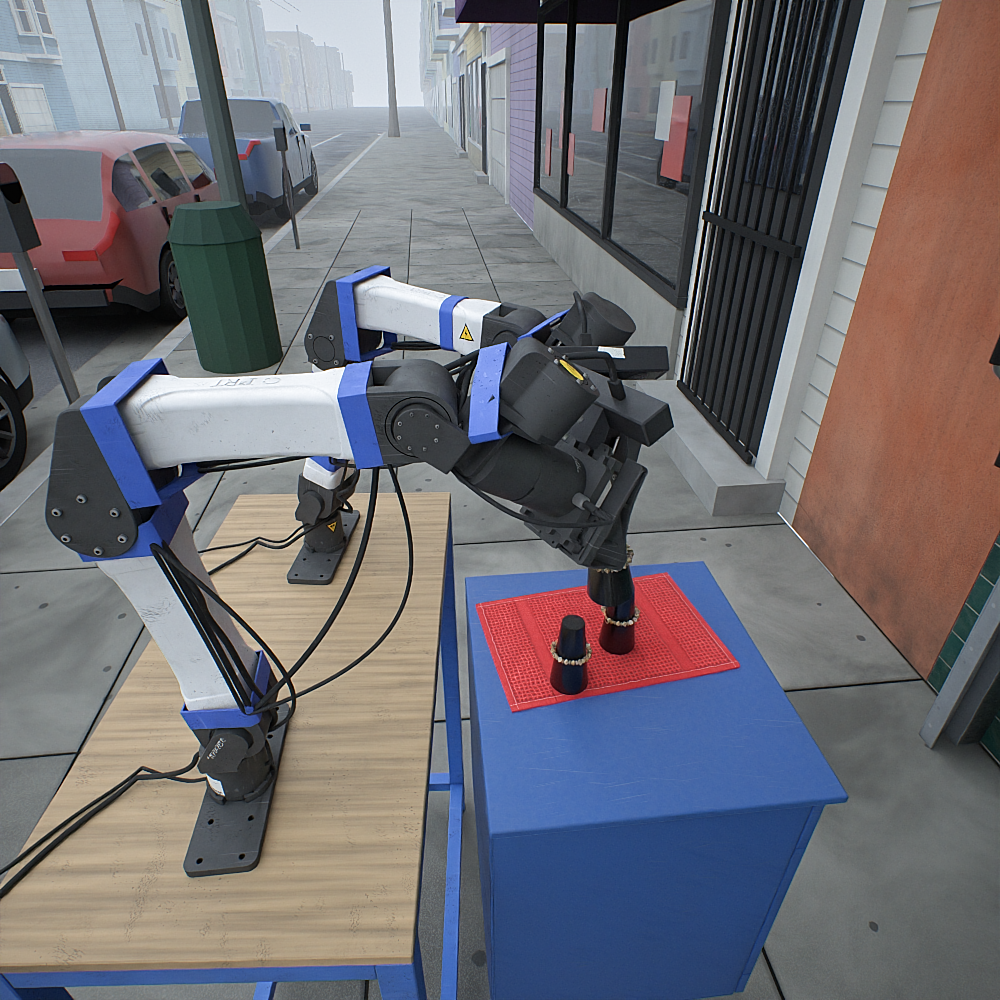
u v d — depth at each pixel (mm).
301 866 631
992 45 1738
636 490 555
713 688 820
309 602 963
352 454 473
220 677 590
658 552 2718
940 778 1812
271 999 1273
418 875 625
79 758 736
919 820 1707
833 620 2361
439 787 1661
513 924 781
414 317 775
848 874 1588
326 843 651
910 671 2150
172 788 703
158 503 470
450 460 473
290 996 1376
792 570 2612
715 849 739
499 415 484
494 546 2758
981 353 1828
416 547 1080
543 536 578
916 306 2062
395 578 1011
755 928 853
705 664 851
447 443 466
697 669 844
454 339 765
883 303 2212
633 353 636
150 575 523
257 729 619
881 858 1622
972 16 1795
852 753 1882
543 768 723
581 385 466
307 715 786
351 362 841
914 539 2129
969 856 1625
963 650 1752
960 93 1849
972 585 1905
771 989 1384
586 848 710
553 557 2691
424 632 908
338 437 469
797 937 1470
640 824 696
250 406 457
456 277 6928
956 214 1887
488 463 490
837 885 1566
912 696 2060
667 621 921
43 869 630
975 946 1453
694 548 2742
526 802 688
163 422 456
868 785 1794
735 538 2803
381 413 457
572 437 585
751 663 856
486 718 782
